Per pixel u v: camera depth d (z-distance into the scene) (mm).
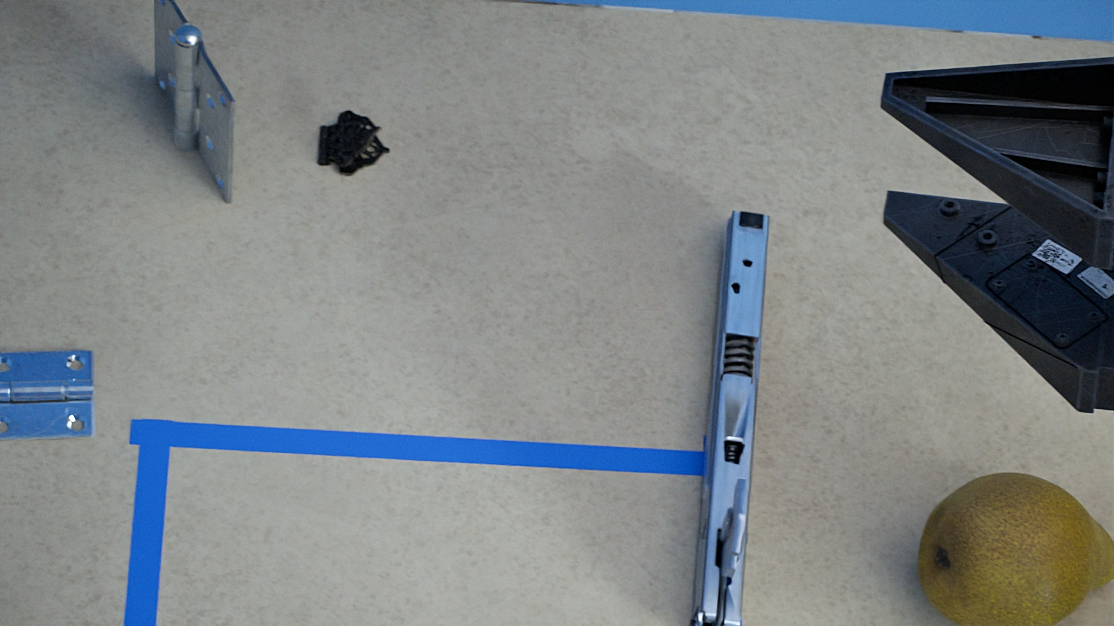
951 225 784
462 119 1242
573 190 1226
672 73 1276
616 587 1107
